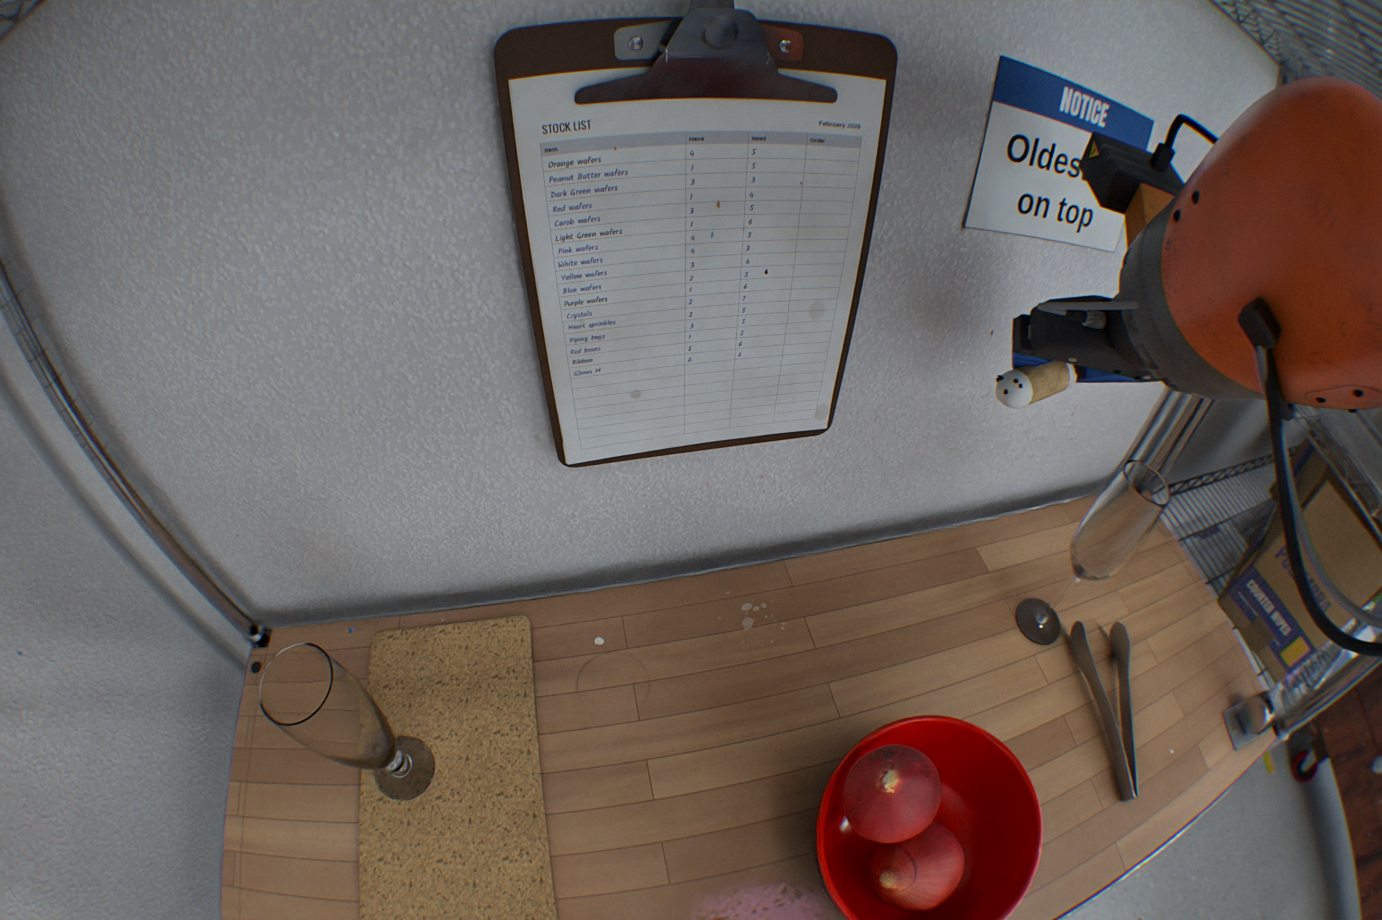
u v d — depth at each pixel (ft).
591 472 1.592
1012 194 1.111
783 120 0.890
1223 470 2.303
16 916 0.418
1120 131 0.959
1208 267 0.436
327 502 1.479
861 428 1.653
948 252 1.233
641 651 1.664
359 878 1.147
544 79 0.774
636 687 1.584
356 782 1.349
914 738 1.283
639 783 1.388
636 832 1.295
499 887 1.172
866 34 0.767
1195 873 2.646
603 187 0.945
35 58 0.356
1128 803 1.170
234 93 0.670
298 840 1.203
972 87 0.906
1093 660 1.444
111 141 0.610
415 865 1.193
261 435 1.259
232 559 1.567
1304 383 0.347
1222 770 1.139
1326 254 0.231
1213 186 0.377
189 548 1.347
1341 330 0.246
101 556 1.272
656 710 1.534
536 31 0.709
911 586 1.788
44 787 0.757
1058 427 1.834
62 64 0.416
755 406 1.412
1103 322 0.835
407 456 1.422
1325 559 1.175
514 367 1.293
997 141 1.004
